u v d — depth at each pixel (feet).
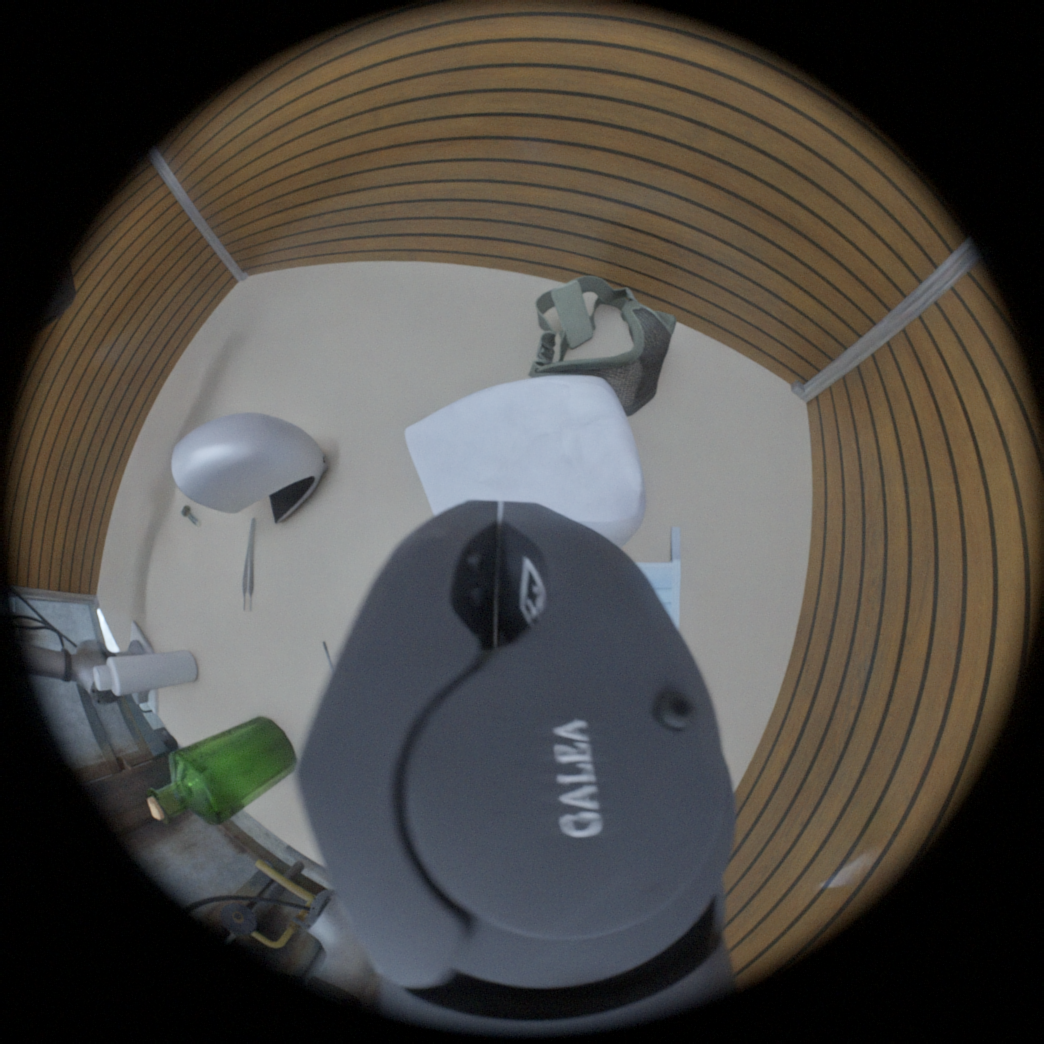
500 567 0.339
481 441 0.896
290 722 0.790
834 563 0.811
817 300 0.693
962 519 0.265
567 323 1.050
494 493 0.889
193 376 1.169
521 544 0.279
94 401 0.577
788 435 1.101
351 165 0.666
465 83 0.327
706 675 0.874
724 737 0.812
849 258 0.439
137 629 0.758
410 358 1.131
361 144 0.559
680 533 0.987
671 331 0.829
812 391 1.070
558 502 0.755
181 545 0.922
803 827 0.362
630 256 0.984
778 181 0.373
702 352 1.182
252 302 1.309
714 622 0.917
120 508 0.945
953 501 0.304
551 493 0.777
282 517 0.917
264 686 0.815
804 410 1.145
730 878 0.426
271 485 0.752
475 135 0.562
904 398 0.508
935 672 0.241
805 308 0.764
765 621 0.915
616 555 0.243
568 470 0.734
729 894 0.365
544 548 0.245
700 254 0.828
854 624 0.621
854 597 0.661
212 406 1.101
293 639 0.871
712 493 1.022
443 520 0.289
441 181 0.794
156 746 1.628
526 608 0.287
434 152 0.643
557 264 1.157
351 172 0.707
